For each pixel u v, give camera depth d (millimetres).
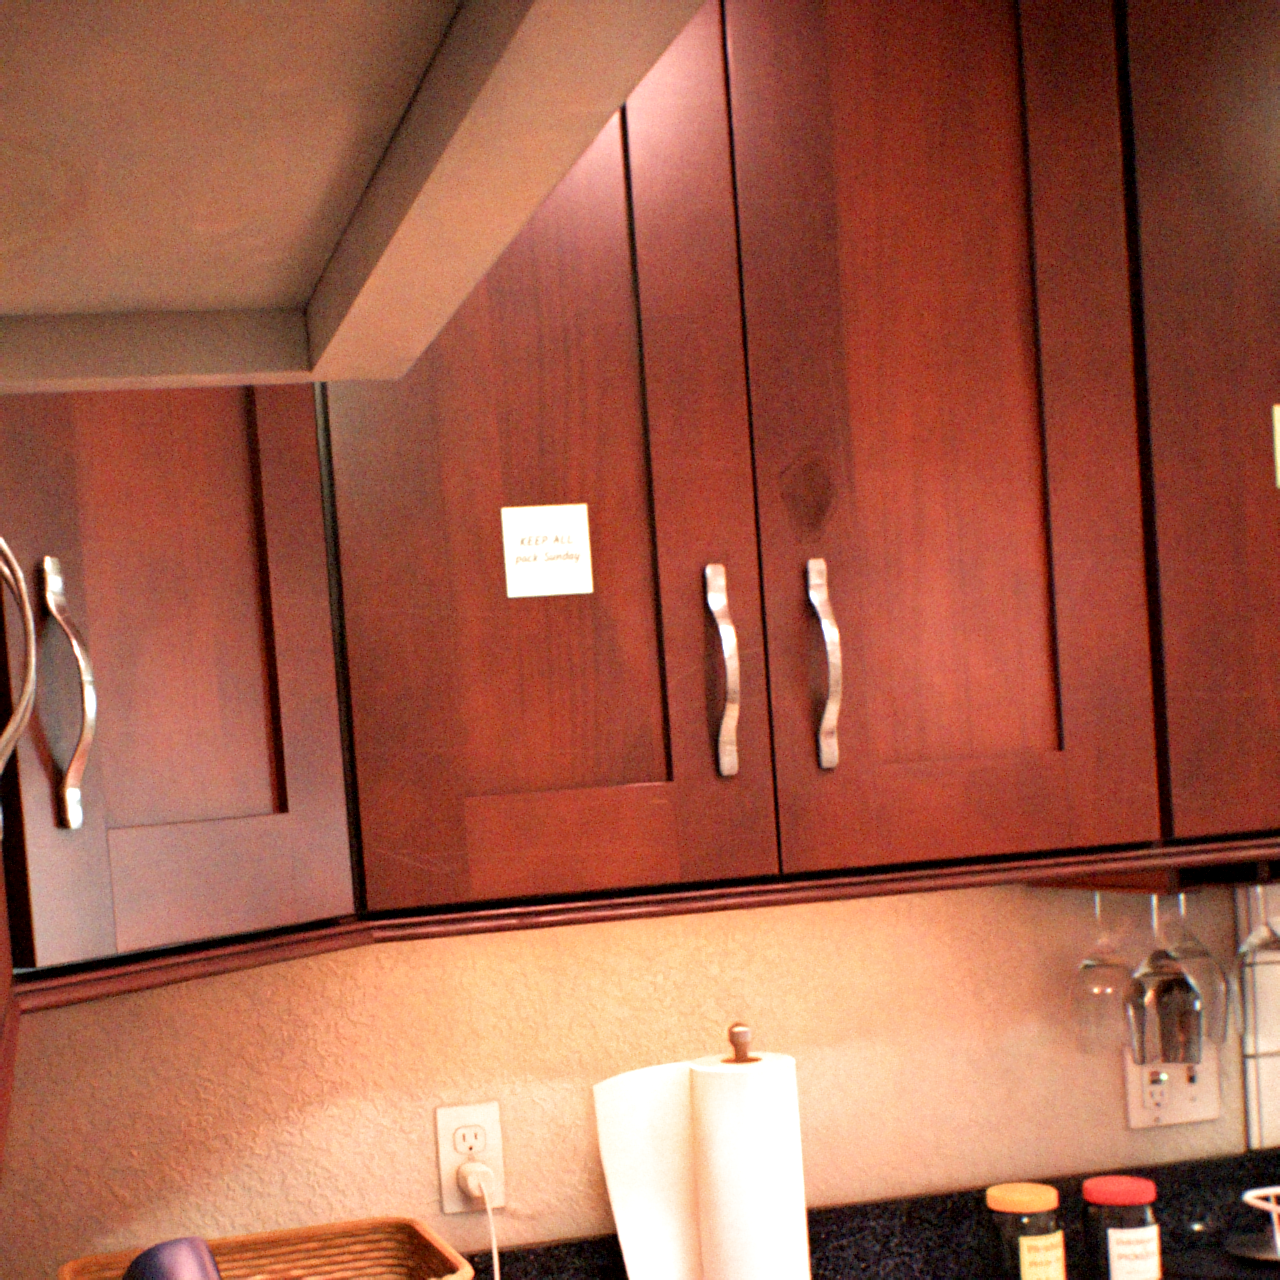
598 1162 1898
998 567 1618
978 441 1611
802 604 1574
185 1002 1810
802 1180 1769
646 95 1532
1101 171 1613
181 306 487
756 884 1594
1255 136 1652
